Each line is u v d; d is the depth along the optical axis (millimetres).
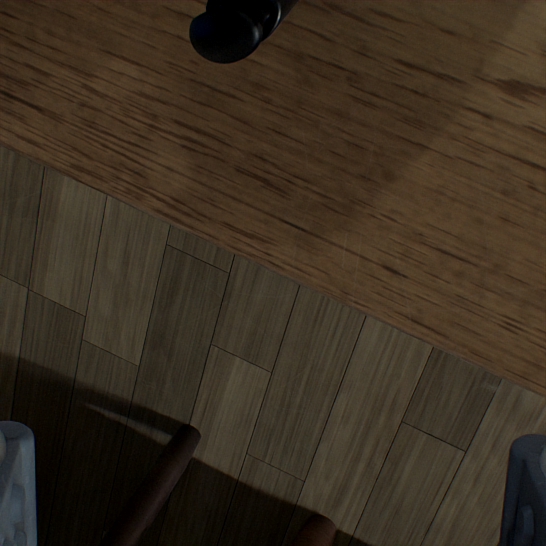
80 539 1817
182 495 1680
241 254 355
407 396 1440
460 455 1460
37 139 358
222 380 1534
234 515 1664
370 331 1407
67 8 330
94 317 1554
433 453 1474
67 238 1497
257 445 1575
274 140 329
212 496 1659
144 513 1502
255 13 276
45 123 354
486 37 292
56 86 345
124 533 1478
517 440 114
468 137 308
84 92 343
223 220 350
